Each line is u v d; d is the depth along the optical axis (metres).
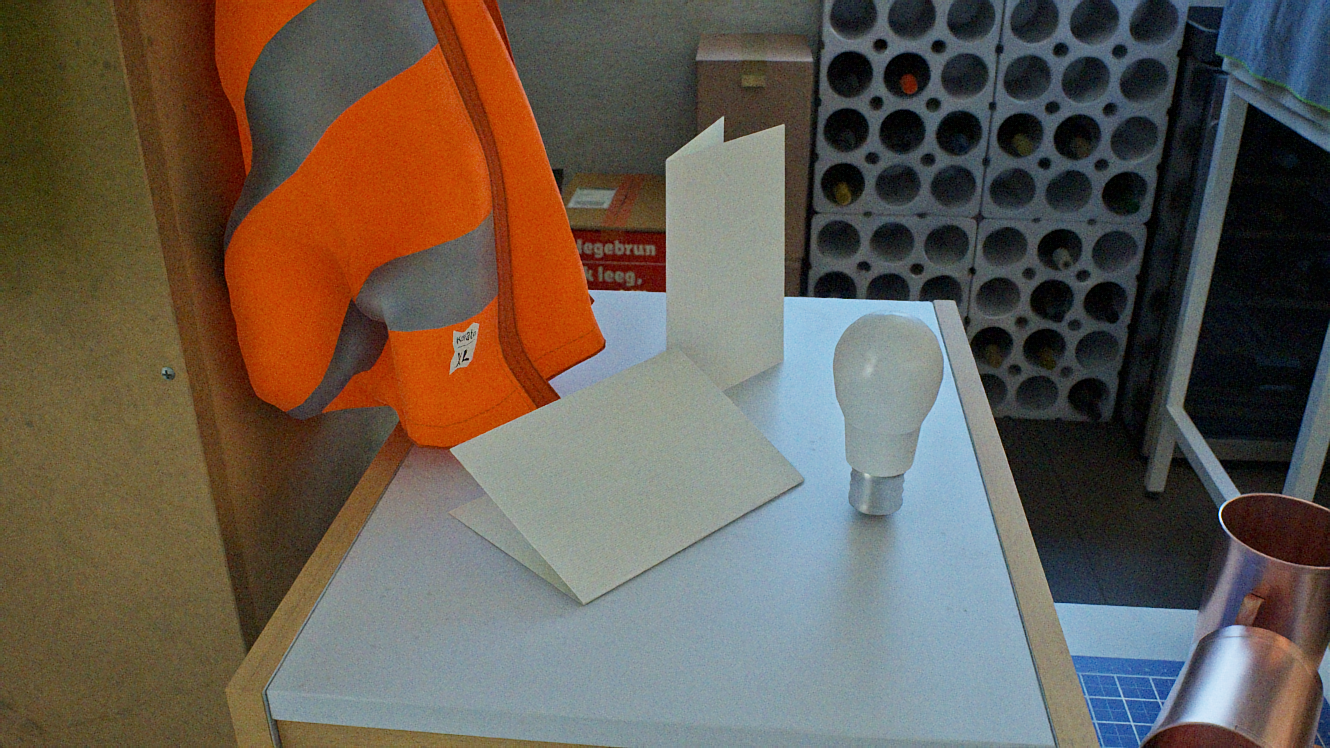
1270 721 0.659
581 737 0.442
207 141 0.535
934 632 0.481
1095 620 0.891
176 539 0.570
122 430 0.544
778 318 0.707
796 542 0.542
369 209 0.563
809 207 2.655
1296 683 0.699
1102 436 2.550
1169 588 2.042
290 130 0.512
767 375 0.704
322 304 0.564
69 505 0.568
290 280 0.544
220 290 0.555
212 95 0.538
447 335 0.579
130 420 0.541
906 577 0.516
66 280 0.510
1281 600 0.755
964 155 2.379
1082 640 0.869
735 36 2.487
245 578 0.595
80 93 0.470
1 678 0.628
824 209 2.462
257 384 0.562
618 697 0.446
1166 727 0.670
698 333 0.653
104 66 0.464
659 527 0.540
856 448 0.539
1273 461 2.445
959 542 0.541
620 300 0.815
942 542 0.541
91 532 0.574
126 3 0.462
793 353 0.733
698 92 2.270
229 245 0.529
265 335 0.545
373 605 0.499
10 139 0.483
